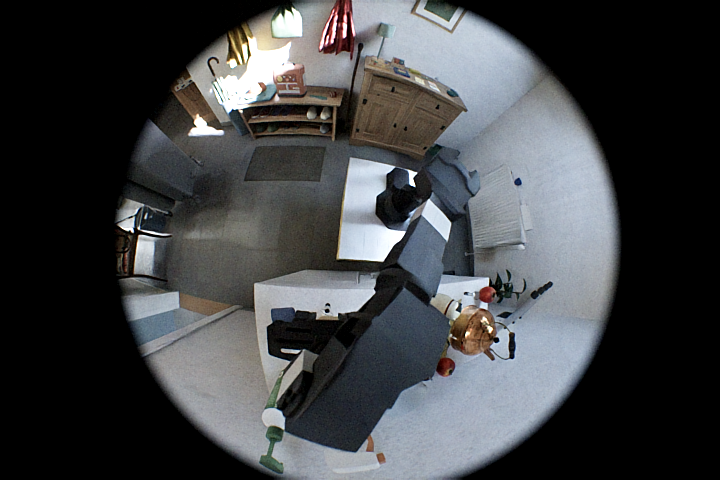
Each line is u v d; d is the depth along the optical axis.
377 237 0.592
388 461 0.108
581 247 0.398
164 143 0.364
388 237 0.604
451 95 0.712
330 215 1.206
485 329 0.326
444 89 0.742
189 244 0.819
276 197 1.109
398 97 0.797
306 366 0.068
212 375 0.226
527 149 0.739
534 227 0.790
